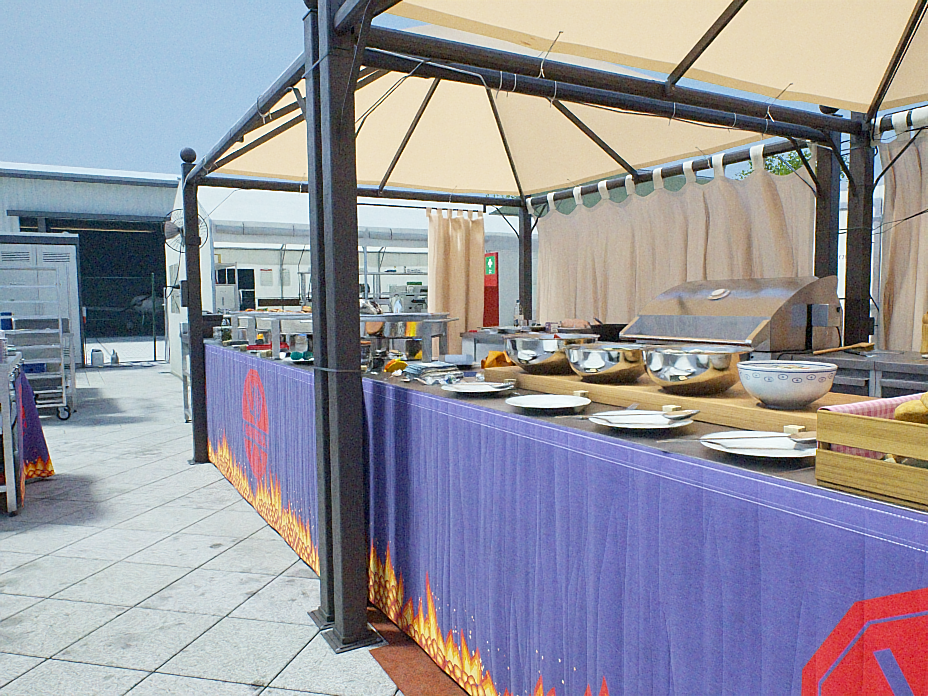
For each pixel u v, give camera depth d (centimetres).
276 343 353.0
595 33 261.9
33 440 461.5
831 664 104.4
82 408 794.0
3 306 1228.4
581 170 549.0
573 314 615.0
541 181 595.9
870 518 98.6
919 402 100.1
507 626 183.6
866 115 364.9
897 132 358.7
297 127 487.4
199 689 213.1
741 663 119.0
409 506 233.9
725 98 318.4
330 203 228.4
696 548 126.4
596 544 150.4
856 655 101.0
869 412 110.4
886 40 312.6
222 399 457.6
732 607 120.1
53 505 410.9
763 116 333.5
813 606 106.6
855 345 345.8
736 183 450.4
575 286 612.6
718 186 457.7
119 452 556.0
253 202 927.7
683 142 455.8
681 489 128.9
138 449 566.5
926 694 92.8
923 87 334.0
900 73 333.0
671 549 131.5
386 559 252.7
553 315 628.1
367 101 481.8
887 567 96.7
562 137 517.5
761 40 290.0
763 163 429.5
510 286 1026.4
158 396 889.0
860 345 347.4
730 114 347.8
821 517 105.0
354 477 236.8
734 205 456.9
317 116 242.4
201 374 512.9
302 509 307.2
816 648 106.4
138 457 536.5
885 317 374.5
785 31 288.1
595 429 154.9
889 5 291.1
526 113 509.0
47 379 757.6
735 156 443.5
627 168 513.4
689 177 478.8
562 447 159.9
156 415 737.9
